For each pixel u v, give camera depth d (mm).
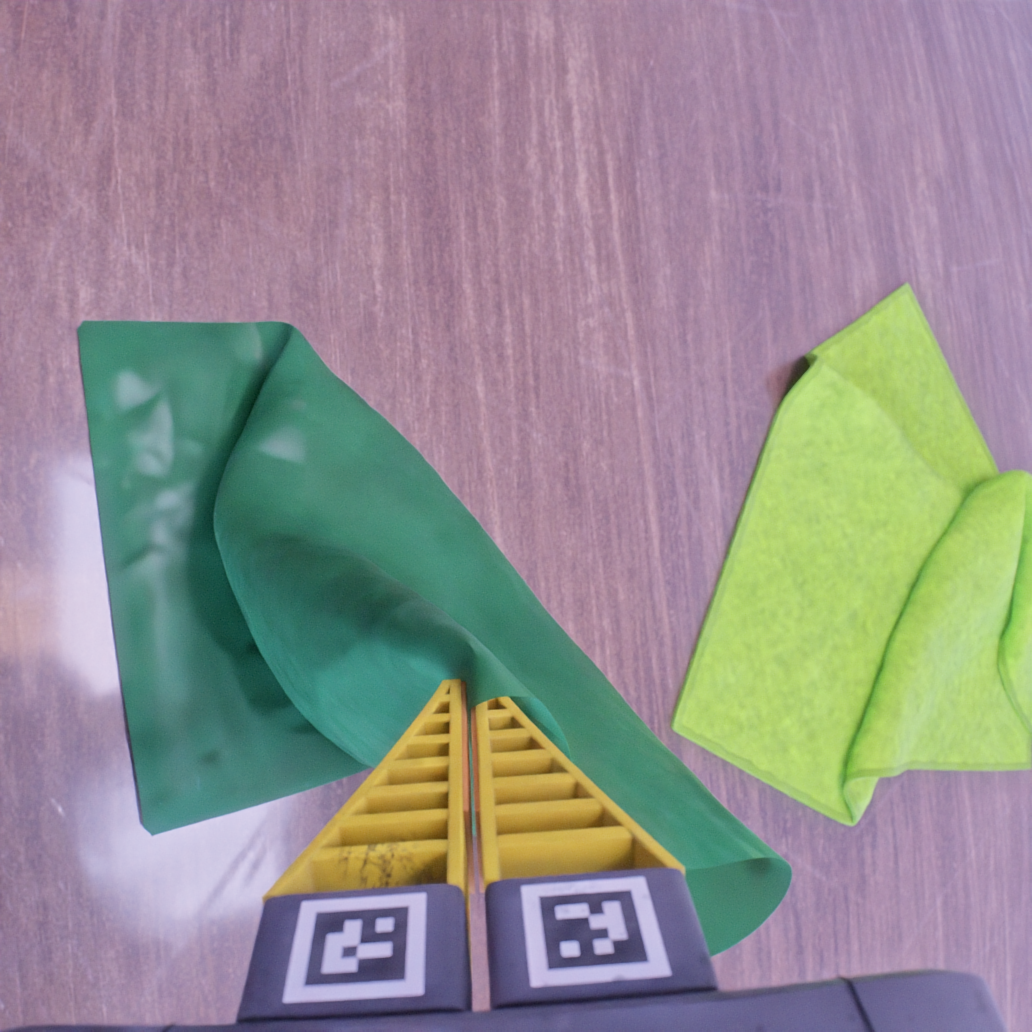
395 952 126
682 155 479
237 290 357
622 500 433
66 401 323
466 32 424
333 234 379
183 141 354
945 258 577
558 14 452
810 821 463
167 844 320
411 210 398
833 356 511
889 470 510
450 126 413
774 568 470
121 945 308
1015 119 649
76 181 333
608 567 424
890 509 513
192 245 351
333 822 155
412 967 123
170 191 350
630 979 119
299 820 343
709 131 491
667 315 461
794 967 447
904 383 537
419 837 155
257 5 376
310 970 123
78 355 327
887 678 486
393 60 403
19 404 315
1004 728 544
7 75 325
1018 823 545
